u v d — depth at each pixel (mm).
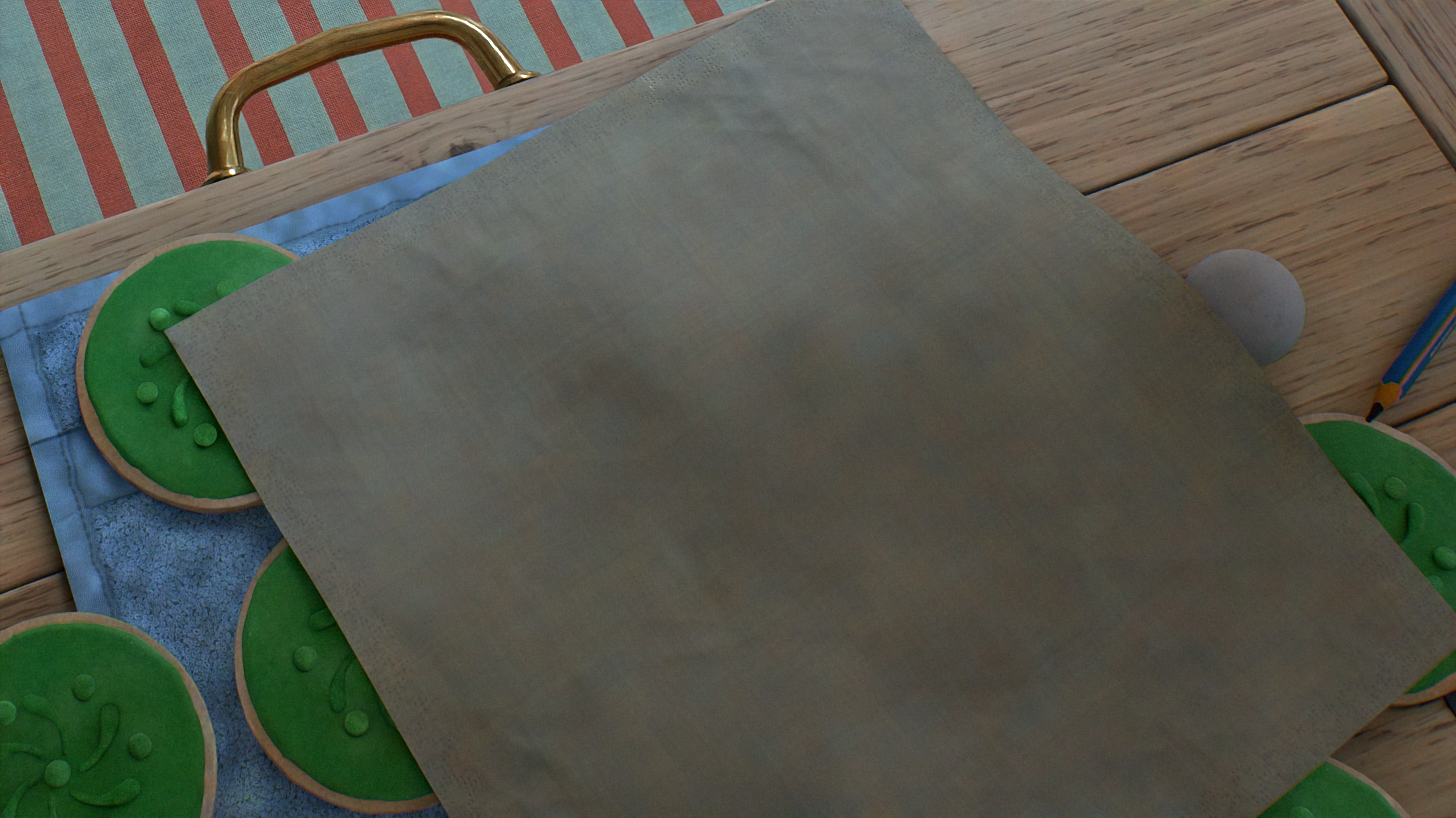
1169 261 659
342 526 586
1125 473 609
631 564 590
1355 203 673
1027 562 597
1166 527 604
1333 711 577
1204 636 590
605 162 658
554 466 604
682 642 579
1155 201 670
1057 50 699
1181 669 584
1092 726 574
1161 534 603
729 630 583
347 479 596
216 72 1213
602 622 580
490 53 694
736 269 633
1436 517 610
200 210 652
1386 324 651
